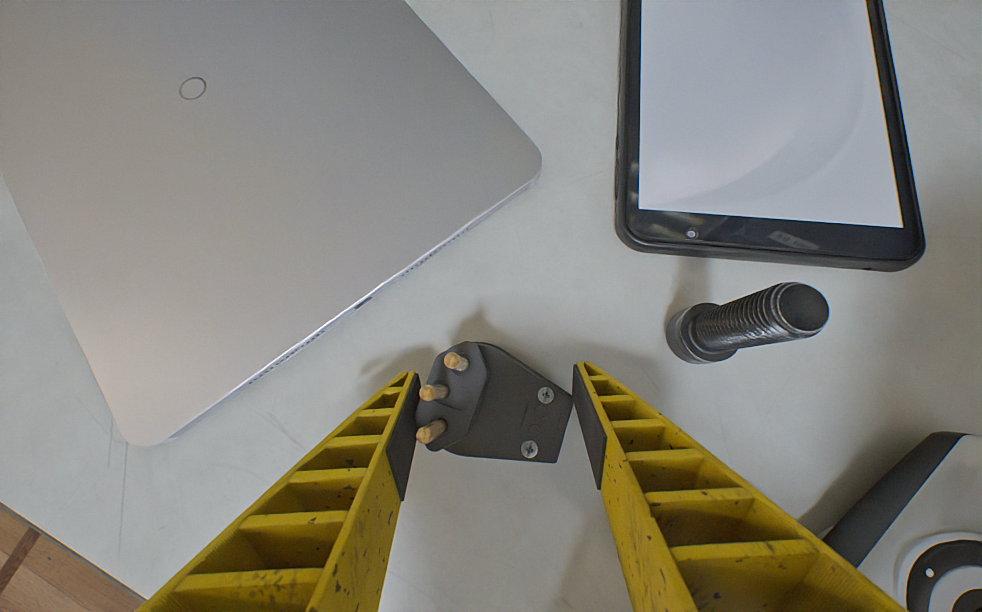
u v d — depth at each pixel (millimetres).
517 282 148
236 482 134
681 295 144
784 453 130
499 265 150
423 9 182
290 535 69
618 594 122
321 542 71
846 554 109
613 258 149
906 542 102
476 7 182
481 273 149
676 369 138
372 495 76
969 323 138
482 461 133
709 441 132
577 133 163
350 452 89
